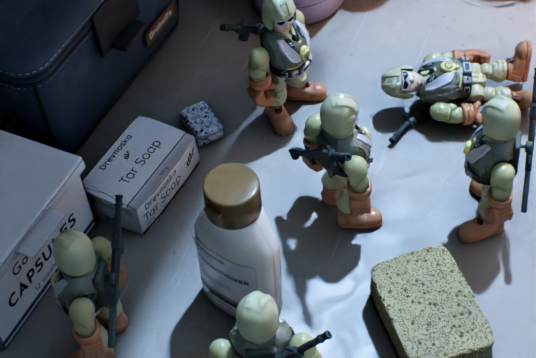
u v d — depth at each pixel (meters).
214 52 1.025
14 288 0.819
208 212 0.738
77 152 0.959
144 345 0.827
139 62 1.005
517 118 0.781
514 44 0.997
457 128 0.938
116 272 0.764
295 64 0.907
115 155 0.907
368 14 1.040
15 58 0.869
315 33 1.029
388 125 0.947
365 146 0.822
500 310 0.819
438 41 1.008
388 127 0.946
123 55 0.969
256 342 0.711
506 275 0.838
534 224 0.867
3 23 0.901
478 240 0.860
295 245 0.874
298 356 0.693
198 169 0.934
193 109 0.957
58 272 0.770
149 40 1.003
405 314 0.787
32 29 0.892
